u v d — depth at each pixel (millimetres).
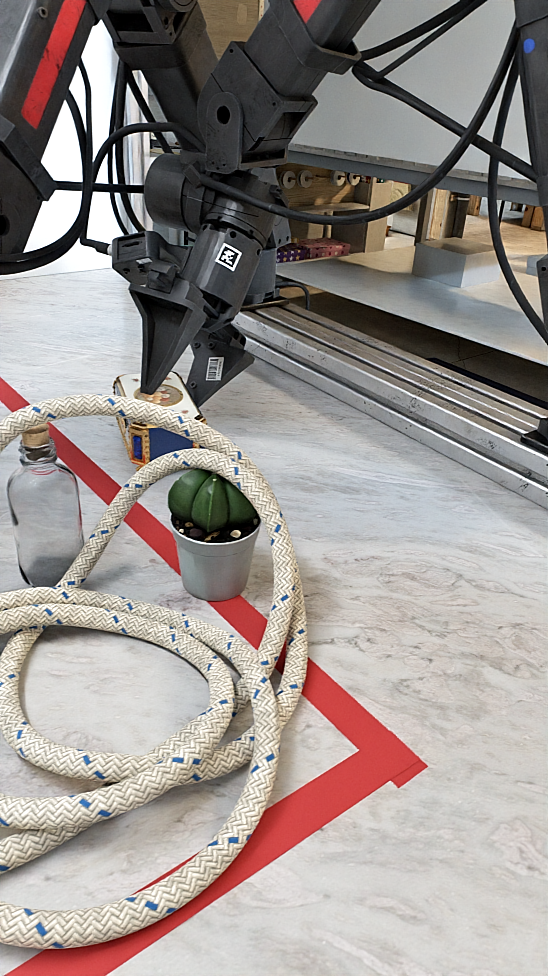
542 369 3182
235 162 552
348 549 478
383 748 336
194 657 365
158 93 616
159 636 382
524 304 556
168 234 4022
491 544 492
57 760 299
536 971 255
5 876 275
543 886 283
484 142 509
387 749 336
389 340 3421
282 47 506
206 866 270
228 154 552
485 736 346
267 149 574
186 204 598
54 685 360
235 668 377
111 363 751
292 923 265
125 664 375
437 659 391
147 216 1068
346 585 443
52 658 376
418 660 389
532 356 2606
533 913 273
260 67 521
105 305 929
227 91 538
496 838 300
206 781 316
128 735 335
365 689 369
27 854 274
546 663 393
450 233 5525
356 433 634
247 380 730
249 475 385
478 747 340
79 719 342
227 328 653
